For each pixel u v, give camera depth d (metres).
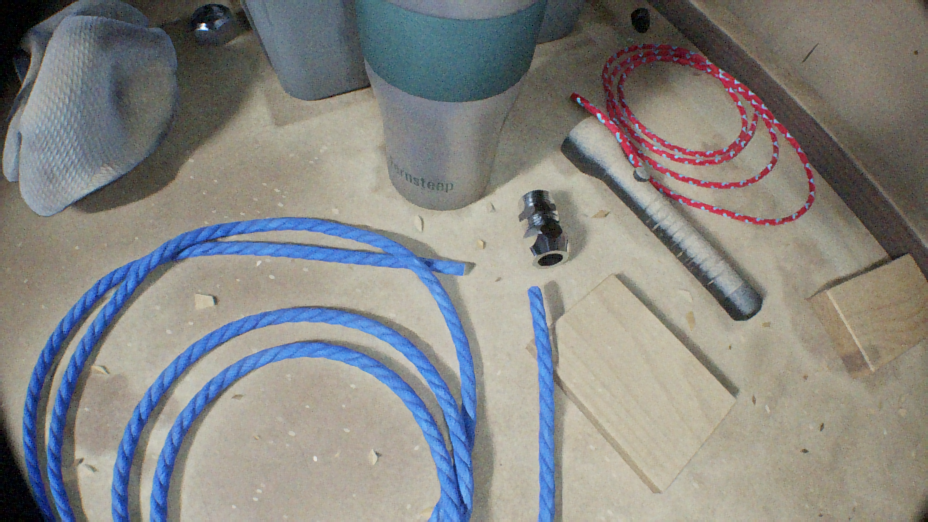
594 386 0.231
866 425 0.252
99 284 0.224
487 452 0.221
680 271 0.288
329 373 0.229
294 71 0.283
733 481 0.228
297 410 0.218
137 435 0.196
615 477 0.223
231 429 0.209
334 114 0.313
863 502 0.228
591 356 0.239
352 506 0.201
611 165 0.291
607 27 0.408
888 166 0.332
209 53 0.329
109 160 0.236
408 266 0.251
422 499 0.207
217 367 0.222
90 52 0.211
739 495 0.225
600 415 0.225
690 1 0.402
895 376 0.271
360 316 0.238
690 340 0.265
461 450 0.205
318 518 0.197
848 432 0.248
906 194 0.317
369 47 0.185
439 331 0.248
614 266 0.283
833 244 0.315
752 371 0.260
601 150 0.289
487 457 0.220
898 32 0.284
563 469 0.222
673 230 0.276
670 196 0.311
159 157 0.278
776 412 0.250
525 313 0.260
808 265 0.305
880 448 0.245
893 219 0.313
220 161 0.282
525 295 0.265
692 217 0.310
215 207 0.266
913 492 0.233
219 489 0.196
